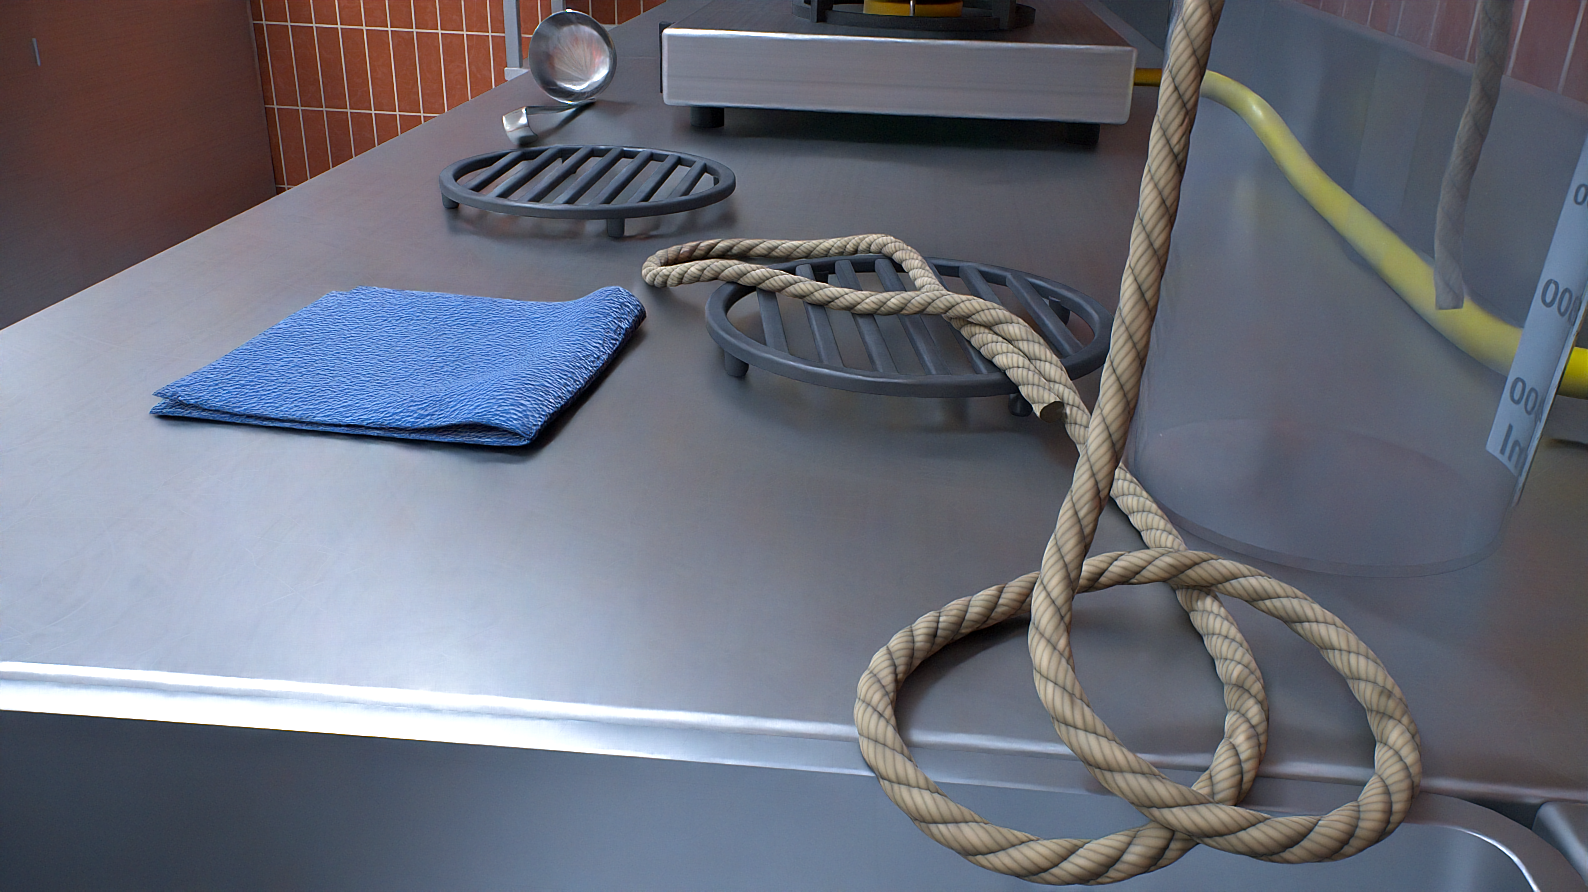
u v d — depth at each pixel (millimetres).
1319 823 289
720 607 378
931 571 401
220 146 3291
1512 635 378
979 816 298
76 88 2726
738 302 643
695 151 977
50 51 2641
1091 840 294
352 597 378
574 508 433
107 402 504
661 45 1026
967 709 336
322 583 385
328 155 3569
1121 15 1945
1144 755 322
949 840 294
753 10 1154
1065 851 290
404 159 919
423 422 479
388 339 562
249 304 617
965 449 487
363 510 428
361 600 376
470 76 3449
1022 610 373
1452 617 386
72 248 2707
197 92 3175
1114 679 350
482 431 483
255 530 413
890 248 646
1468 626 382
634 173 831
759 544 414
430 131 1014
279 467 456
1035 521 434
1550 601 396
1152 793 288
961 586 393
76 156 2737
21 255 2556
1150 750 323
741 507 438
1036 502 448
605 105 1147
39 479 442
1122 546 420
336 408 492
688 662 352
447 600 378
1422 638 375
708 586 389
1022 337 510
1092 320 584
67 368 535
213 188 3270
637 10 3344
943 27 1044
